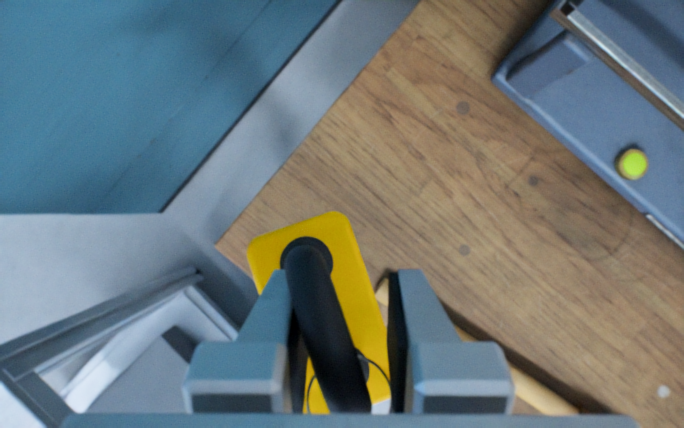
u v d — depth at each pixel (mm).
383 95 429
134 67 637
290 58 1204
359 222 429
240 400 86
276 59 1116
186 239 1275
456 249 430
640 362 432
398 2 1277
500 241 430
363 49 1277
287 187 428
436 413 87
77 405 1126
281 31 1012
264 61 1056
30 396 503
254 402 87
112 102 653
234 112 1133
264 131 1276
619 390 432
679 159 401
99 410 1026
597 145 401
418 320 106
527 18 430
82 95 585
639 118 401
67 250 1272
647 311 432
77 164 691
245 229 428
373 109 429
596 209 431
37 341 572
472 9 429
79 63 538
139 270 1275
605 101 400
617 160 397
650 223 432
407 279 121
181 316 1127
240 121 1275
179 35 676
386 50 428
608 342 432
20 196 627
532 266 431
